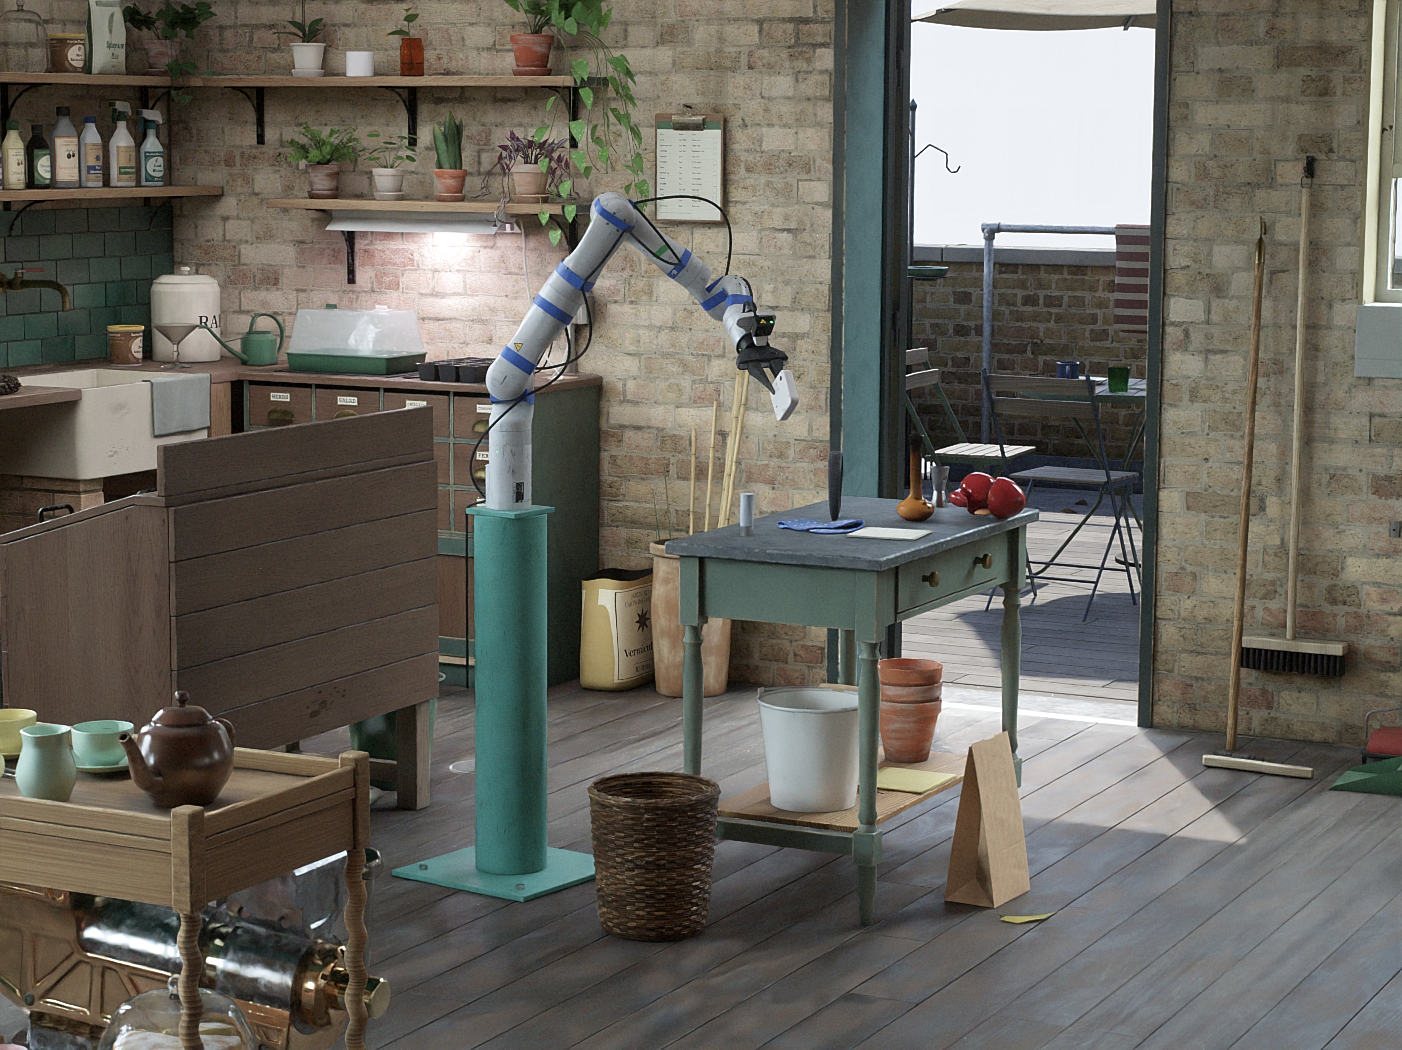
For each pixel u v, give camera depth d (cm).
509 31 880.4
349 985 420.8
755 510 860.6
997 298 1351.9
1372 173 770.1
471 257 895.4
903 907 623.5
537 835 644.3
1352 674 783.4
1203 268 789.6
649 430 873.7
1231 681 781.8
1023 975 573.7
